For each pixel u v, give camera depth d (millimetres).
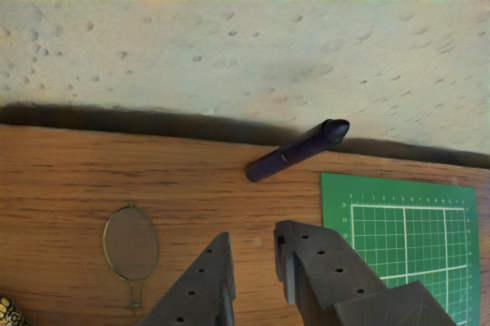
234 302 207
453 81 189
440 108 229
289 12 136
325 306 75
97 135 199
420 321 54
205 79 188
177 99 210
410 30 144
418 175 287
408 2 125
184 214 208
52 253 175
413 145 311
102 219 190
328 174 249
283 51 164
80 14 126
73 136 193
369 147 314
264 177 216
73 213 185
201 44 156
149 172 206
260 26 145
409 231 267
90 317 175
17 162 178
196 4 129
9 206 171
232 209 220
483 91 199
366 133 278
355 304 61
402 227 265
